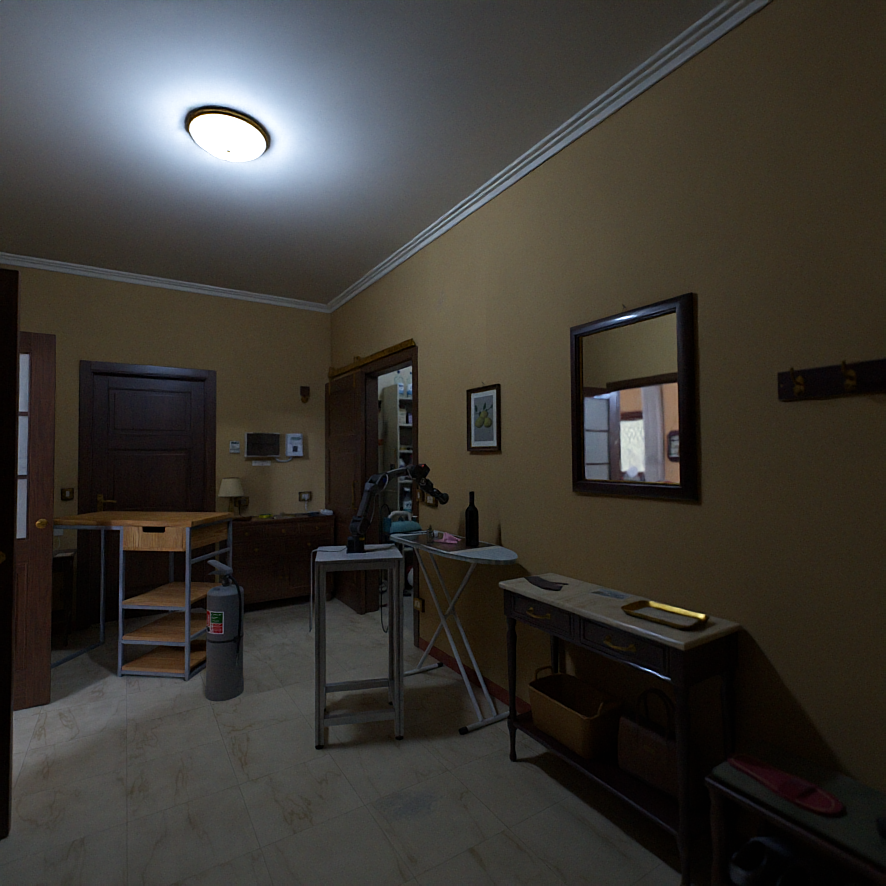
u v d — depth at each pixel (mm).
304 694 2885
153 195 2964
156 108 2226
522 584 2234
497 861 1689
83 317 4071
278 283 4485
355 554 2514
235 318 4698
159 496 4394
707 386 1819
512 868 1660
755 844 1551
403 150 2546
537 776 2134
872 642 1411
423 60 1967
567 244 2406
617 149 2165
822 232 1522
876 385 1396
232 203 3065
